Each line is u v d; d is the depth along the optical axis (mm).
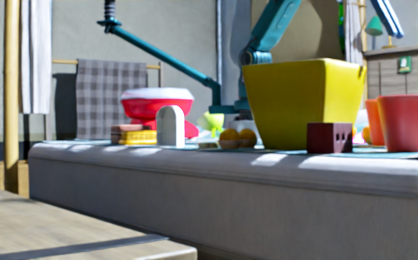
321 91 961
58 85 3405
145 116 1764
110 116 3346
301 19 3423
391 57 2891
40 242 726
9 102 1793
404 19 2931
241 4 4016
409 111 872
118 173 1281
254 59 1387
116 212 1292
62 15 3412
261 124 1059
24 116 3267
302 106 991
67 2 3432
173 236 1098
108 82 3332
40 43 1854
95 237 766
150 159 1181
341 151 885
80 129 3207
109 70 3334
